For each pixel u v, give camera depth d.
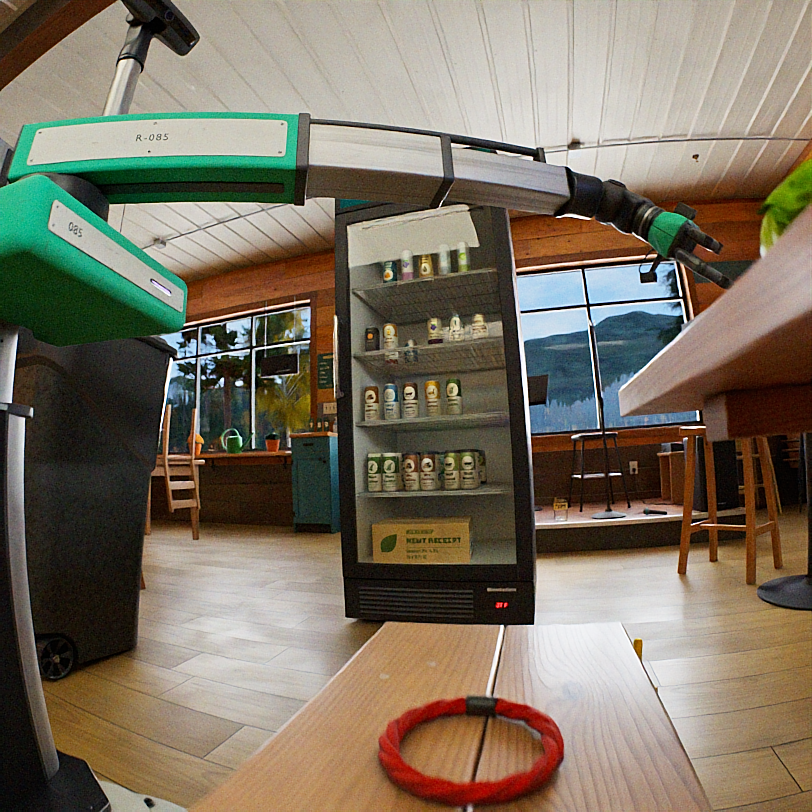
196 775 0.766
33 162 0.463
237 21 2.204
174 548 3.591
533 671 0.398
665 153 3.514
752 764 0.620
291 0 2.110
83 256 0.449
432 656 0.455
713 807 0.543
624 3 2.061
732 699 0.883
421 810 0.215
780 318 0.189
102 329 0.637
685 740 0.775
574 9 2.166
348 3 2.170
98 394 1.359
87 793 0.478
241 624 1.796
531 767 0.232
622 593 1.940
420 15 2.282
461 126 3.343
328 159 0.563
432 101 3.057
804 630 1.130
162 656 1.397
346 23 2.320
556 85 2.845
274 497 5.212
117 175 0.505
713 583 1.849
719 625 1.365
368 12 2.245
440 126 3.342
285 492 5.177
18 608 0.529
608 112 3.082
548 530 3.056
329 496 4.521
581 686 0.354
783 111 2.682
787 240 0.171
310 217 4.664
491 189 0.636
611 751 0.251
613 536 2.920
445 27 2.375
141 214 4.224
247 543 3.937
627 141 3.414
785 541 2.332
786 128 2.871
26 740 0.469
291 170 0.547
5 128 2.581
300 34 2.357
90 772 0.532
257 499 5.276
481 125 3.327
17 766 0.433
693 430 2.139
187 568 2.851
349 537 1.845
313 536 4.347
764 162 3.398
